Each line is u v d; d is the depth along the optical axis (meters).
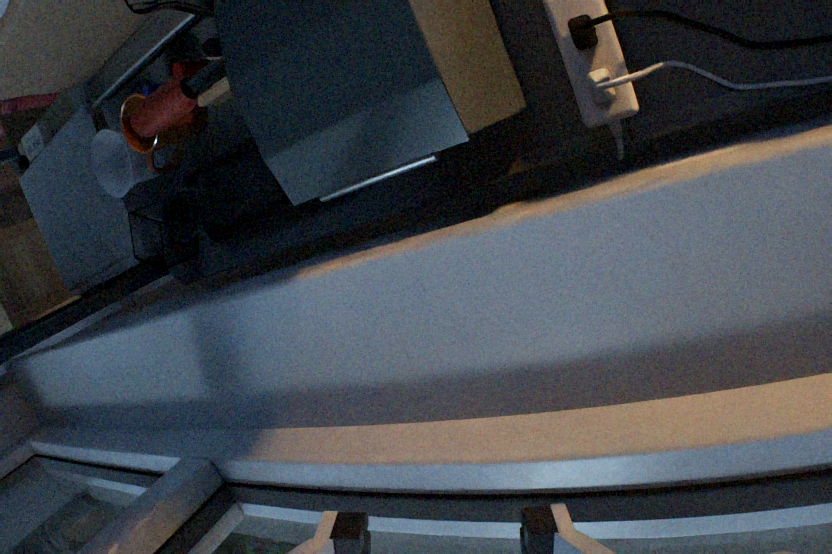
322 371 0.409
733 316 0.255
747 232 0.235
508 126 0.511
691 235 0.250
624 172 0.487
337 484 0.381
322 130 0.337
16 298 2.112
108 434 0.626
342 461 0.370
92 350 0.586
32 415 0.811
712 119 0.423
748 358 0.259
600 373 0.304
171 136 0.626
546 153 0.506
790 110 0.474
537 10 0.452
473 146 0.536
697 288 0.259
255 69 0.333
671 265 0.261
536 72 0.477
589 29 0.382
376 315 0.362
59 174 0.939
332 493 0.383
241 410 0.483
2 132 1.837
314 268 0.386
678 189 0.244
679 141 0.536
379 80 0.304
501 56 0.440
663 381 0.288
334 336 0.388
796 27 0.354
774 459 0.223
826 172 0.206
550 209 0.281
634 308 0.279
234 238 0.743
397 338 0.362
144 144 0.645
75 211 0.959
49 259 2.294
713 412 0.257
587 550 0.126
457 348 0.344
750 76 0.390
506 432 0.326
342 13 0.292
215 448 0.469
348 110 0.322
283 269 0.745
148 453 0.518
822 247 0.219
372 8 0.283
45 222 1.037
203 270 0.803
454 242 0.314
